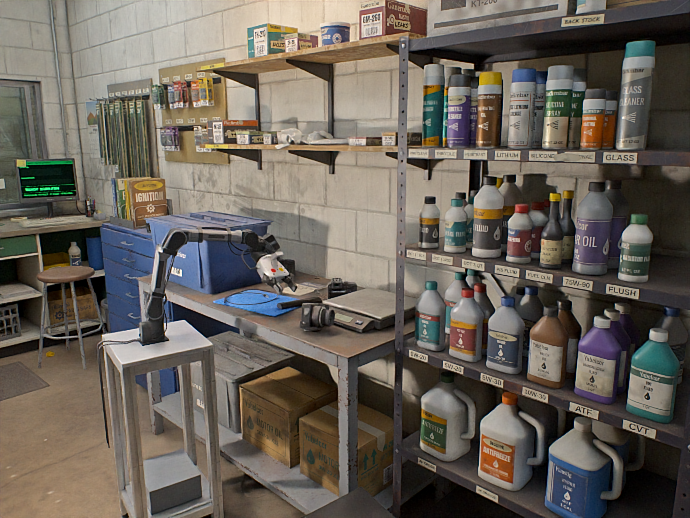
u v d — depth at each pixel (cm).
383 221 247.5
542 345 155.7
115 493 247.4
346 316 207.9
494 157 153.1
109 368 216.4
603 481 156.1
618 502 166.0
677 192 165.1
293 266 283.2
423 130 173.1
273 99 286.8
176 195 371.5
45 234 458.6
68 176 443.7
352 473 190.2
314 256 283.7
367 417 226.9
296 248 292.7
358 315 207.4
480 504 223.7
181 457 230.7
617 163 131.1
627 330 155.1
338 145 226.3
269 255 217.9
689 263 157.0
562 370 154.8
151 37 362.3
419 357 183.1
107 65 412.7
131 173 395.0
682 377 162.6
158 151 379.4
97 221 428.7
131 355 196.0
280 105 283.7
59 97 453.5
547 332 154.2
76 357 400.6
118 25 391.0
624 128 132.0
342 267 270.4
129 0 374.9
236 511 235.2
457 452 188.0
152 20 358.2
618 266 150.8
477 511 219.6
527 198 198.4
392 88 232.8
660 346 134.9
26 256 422.6
